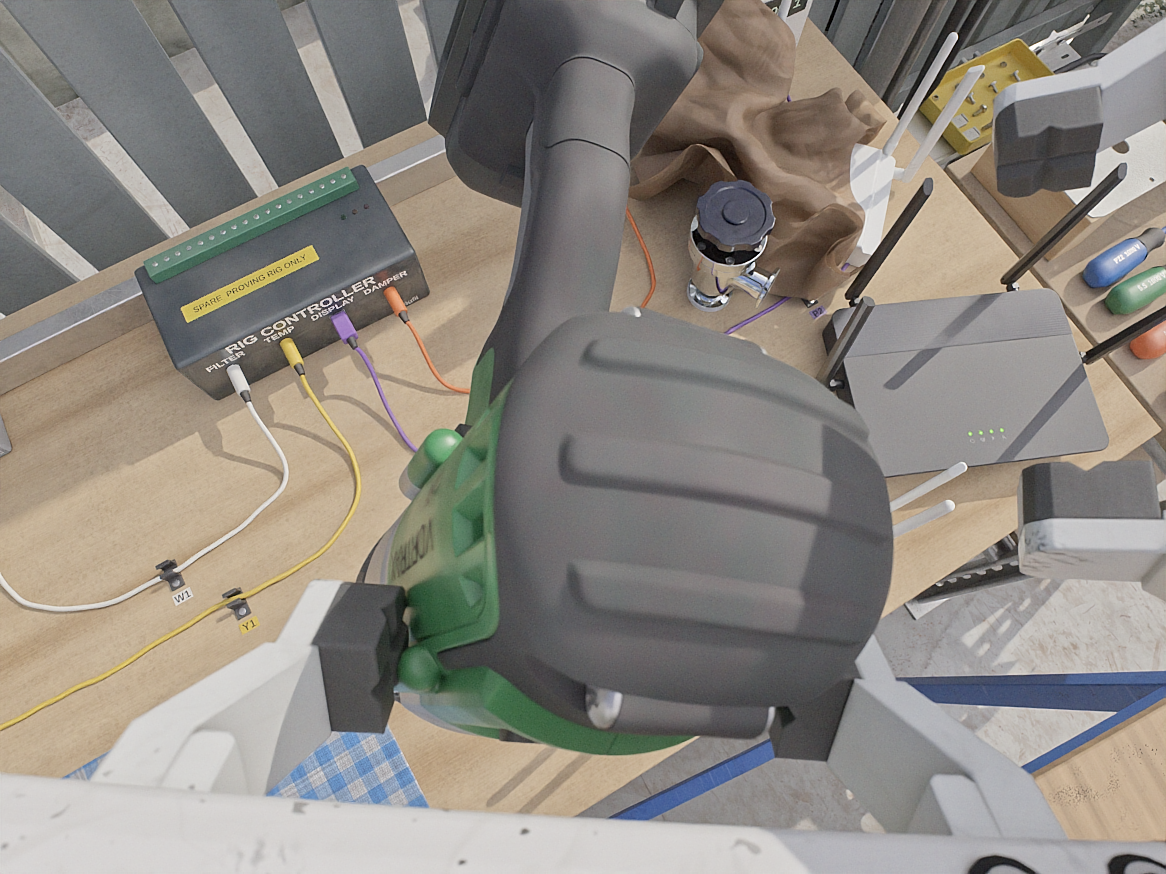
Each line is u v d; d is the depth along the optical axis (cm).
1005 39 154.3
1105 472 10.8
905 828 9.9
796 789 129.6
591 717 8.1
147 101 71.6
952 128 110.7
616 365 8.0
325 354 66.6
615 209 16.0
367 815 7.0
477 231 70.8
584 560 7.3
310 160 89.2
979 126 113.8
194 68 177.0
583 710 8.3
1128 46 13.2
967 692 95.5
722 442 7.9
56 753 56.0
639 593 7.2
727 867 6.7
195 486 62.7
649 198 72.2
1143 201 78.0
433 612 10.6
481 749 56.7
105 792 7.0
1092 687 71.3
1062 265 75.3
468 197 72.0
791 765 130.8
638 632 7.4
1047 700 79.3
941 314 64.9
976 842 7.2
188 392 65.3
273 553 61.1
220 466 63.3
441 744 56.7
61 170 72.9
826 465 8.5
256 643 58.8
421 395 65.5
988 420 61.9
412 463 13.9
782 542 7.8
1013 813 8.3
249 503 62.3
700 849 6.9
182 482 62.8
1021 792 8.5
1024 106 13.8
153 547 61.0
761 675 8.1
